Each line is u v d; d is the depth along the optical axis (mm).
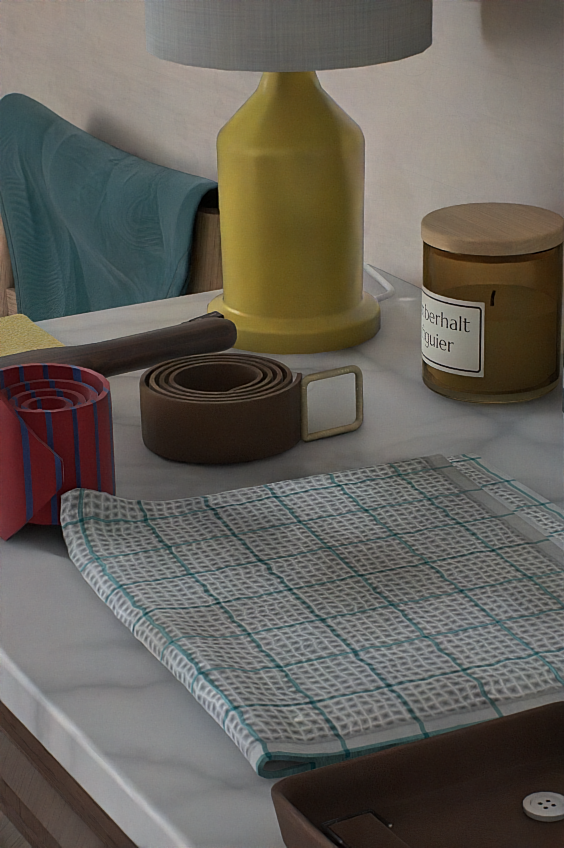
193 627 954
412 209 1477
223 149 1327
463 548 1033
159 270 1692
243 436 1160
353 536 1049
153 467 1167
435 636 948
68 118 1971
